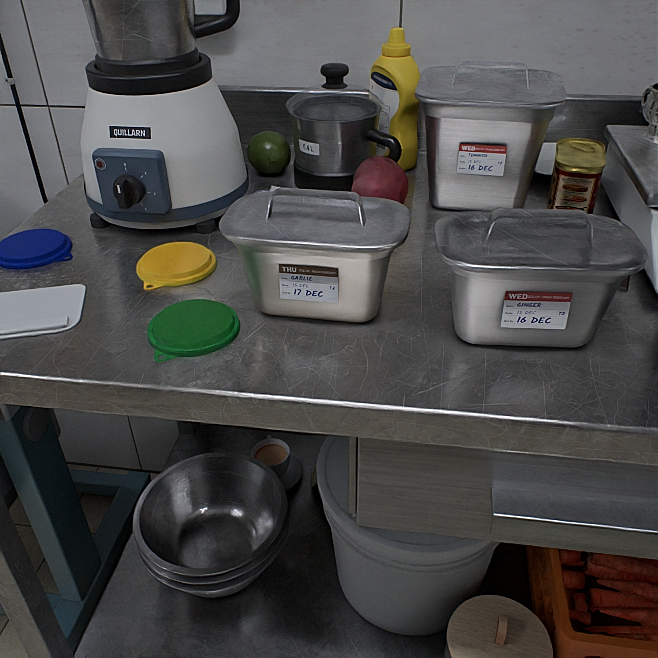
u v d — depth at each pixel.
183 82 0.745
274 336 0.630
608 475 0.565
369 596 1.031
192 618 1.099
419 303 0.675
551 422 0.528
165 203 0.765
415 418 0.545
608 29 0.931
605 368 0.582
